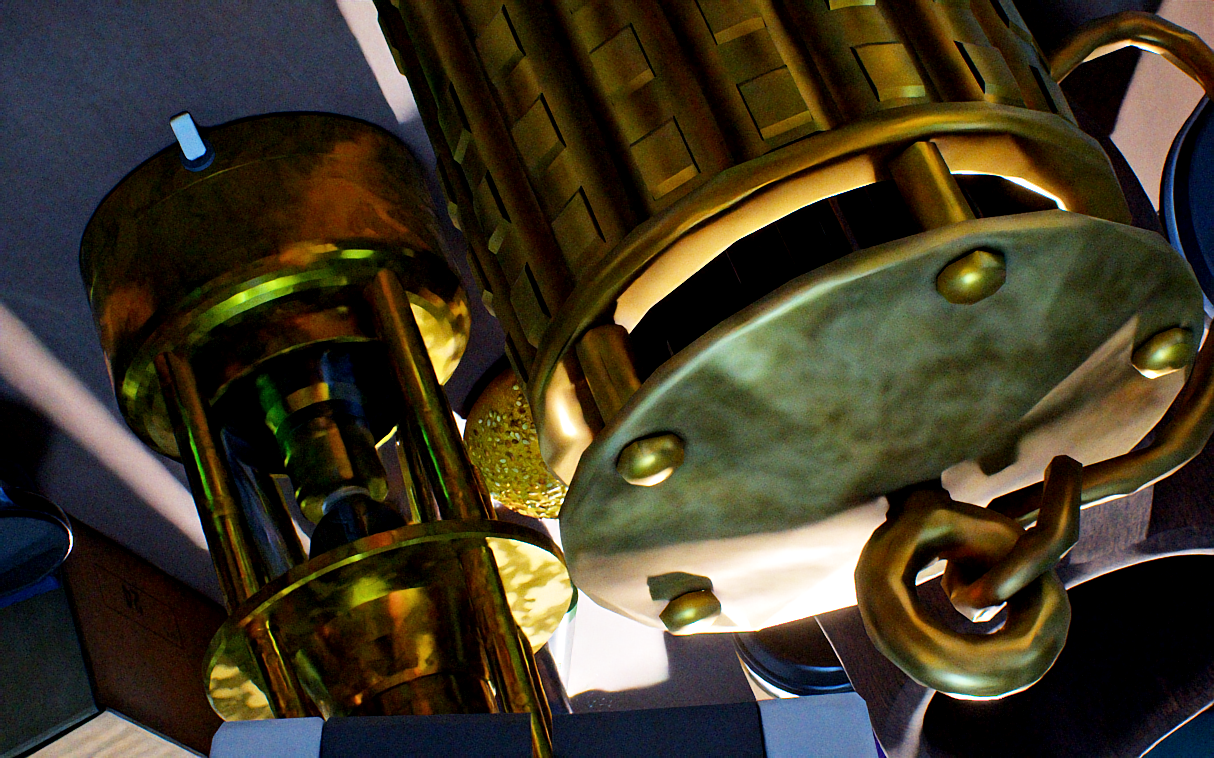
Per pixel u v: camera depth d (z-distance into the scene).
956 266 0.267
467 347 0.728
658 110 0.283
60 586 0.692
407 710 0.558
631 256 0.278
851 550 0.301
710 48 0.285
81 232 0.628
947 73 0.286
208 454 0.583
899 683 0.584
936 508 0.288
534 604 0.594
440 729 0.116
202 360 0.601
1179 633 0.642
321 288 0.596
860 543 0.299
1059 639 0.283
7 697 0.697
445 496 0.569
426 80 0.324
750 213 0.276
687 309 0.348
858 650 0.599
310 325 0.598
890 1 0.292
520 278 0.296
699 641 0.939
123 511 0.737
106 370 0.678
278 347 0.595
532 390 0.295
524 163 0.296
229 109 0.610
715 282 0.356
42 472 0.707
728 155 0.280
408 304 0.599
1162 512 0.569
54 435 0.695
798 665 0.844
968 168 0.284
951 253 0.266
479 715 0.118
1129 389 0.304
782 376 0.271
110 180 0.616
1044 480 0.292
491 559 0.563
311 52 0.603
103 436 0.703
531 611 0.597
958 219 0.270
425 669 0.562
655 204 0.279
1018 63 0.297
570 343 0.285
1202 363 0.314
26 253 0.628
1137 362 0.297
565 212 0.288
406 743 0.115
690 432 0.277
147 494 0.734
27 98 0.583
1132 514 0.551
